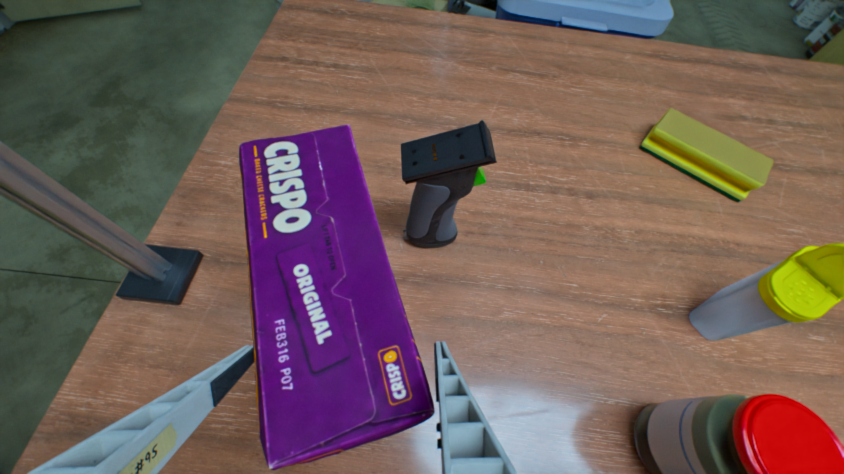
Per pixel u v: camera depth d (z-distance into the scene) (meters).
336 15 0.621
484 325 0.362
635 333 0.371
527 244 0.415
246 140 0.460
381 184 0.442
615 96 0.570
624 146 0.513
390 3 1.408
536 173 0.473
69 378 0.308
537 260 0.406
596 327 0.371
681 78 0.611
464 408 0.106
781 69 0.652
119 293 0.336
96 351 0.320
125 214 1.235
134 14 1.811
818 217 0.475
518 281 0.390
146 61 1.640
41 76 1.537
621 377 0.347
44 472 0.079
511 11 0.815
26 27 1.691
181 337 0.332
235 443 0.294
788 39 2.235
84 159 1.337
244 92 0.505
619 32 0.826
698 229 0.448
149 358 0.321
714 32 2.203
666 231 0.442
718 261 0.426
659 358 0.360
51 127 1.401
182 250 0.363
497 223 0.427
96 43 1.675
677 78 0.610
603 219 0.443
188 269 0.354
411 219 0.358
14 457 0.875
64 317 1.048
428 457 0.300
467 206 0.436
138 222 1.224
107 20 1.769
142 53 1.666
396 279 0.380
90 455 0.089
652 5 0.810
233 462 0.288
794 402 0.227
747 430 0.216
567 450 0.312
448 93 0.540
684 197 0.473
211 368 0.129
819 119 0.584
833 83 0.642
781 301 0.285
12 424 0.908
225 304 0.351
